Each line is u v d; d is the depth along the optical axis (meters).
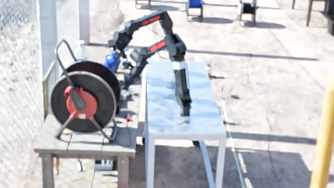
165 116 3.047
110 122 2.763
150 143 2.893
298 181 3.720
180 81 3.000
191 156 3.968
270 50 6.234
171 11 7.600
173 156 3.957
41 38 4.071
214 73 5.502
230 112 4.679
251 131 4.370
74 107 2.722
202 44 6.325
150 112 3.086
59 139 2.827
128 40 3.346
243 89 5.154
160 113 3.079
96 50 5.987
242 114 4.652
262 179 3.724
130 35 3.370
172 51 2.960
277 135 4.326
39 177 3.632
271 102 4.906
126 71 3.681
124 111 3.164
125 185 2.821
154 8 7.709
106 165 3.256
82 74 2.674
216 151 4.044
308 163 3.946
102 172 3.250
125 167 2.781
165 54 5.961
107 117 2.761
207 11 7.680
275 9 7.938
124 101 3.291
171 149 4.049
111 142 2.821
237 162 3.914
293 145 4.185
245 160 3.945
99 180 3.170
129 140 2.849
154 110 3.112
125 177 2.803
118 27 6.800
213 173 3.768
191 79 3.565
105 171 3.262
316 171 2.729
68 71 2.856
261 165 3.893
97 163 3.330
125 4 7.843
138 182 3.626
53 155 2.813
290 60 5.952
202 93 3.363
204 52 6.076
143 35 6.548
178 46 2.955
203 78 3.590
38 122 4.185
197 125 2.962
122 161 2.763
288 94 5.089
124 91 3.298
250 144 4.171
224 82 5.294
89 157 2.819
